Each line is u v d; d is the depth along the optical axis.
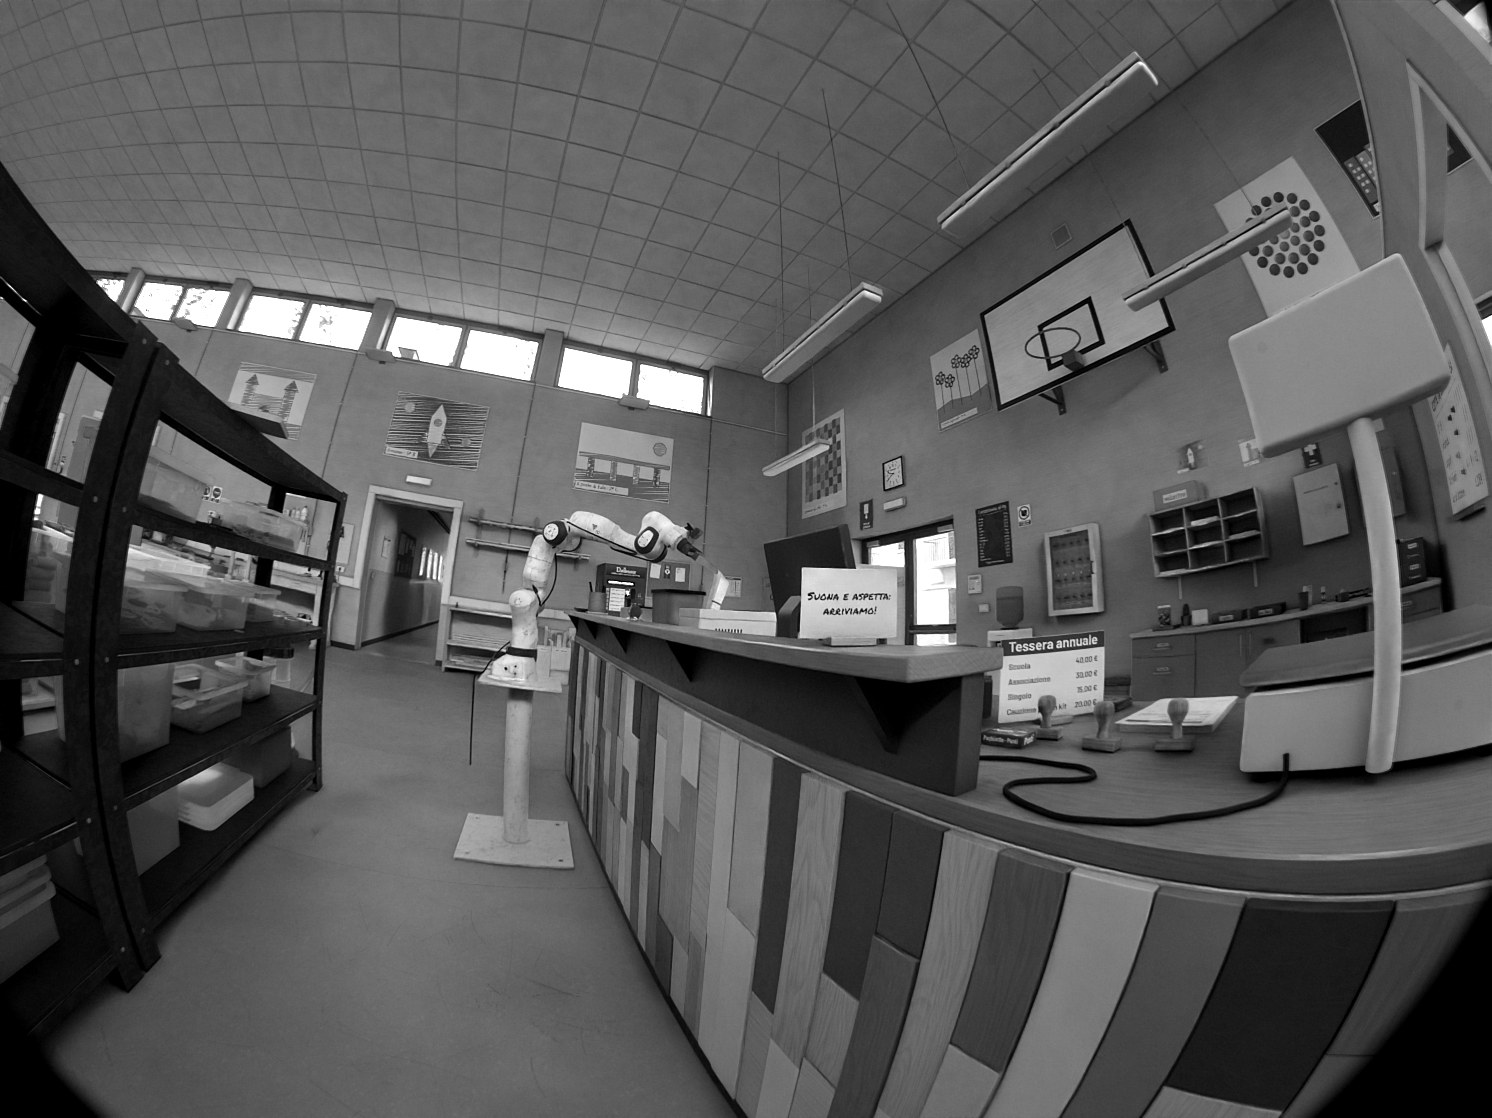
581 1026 0.665
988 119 3.616
